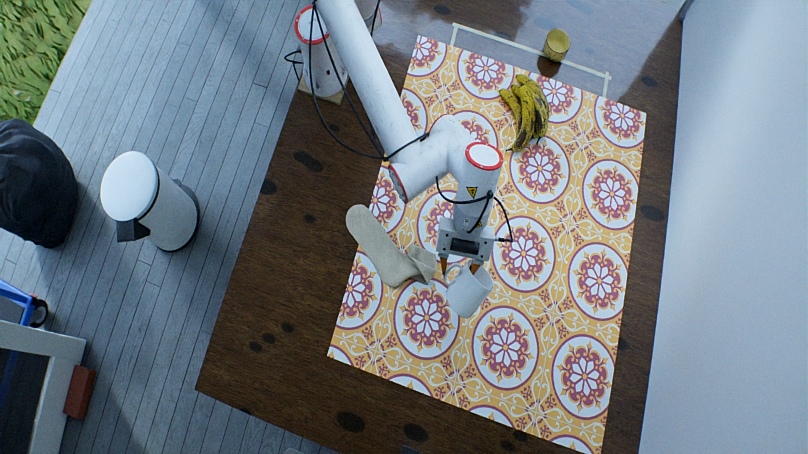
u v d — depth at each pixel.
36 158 1.876
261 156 2.294
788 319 0.783
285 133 1.453
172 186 1.971
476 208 0.912
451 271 1.349
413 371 1.280
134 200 1.774
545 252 1.366
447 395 1.266
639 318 1.321
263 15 2.498
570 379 1.278
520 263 1.357
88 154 2.293
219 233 2.196
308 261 1.354
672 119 1.480
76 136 2.319
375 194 1.405
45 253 2.162
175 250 2.162
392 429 1.244
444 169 0.945
